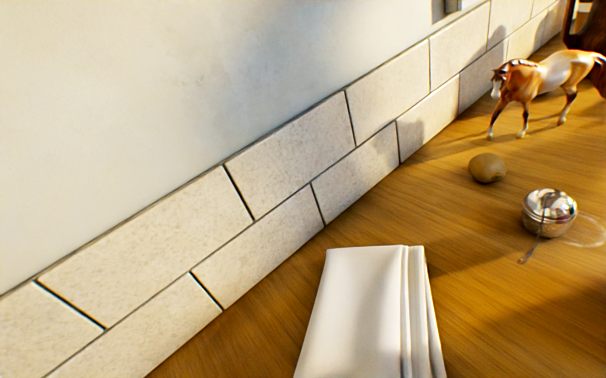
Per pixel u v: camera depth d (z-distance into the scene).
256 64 0.315
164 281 0.328
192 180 0.311
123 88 0.250
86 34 0.224
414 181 0.497
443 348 0.292
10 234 0.238
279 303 0.387
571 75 0.443
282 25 0.317
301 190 0.409
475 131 0.558
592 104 0.520
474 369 0.271
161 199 0.298
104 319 0.301
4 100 0.210
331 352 0.267
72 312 0.280
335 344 0.274
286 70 0.339
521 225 0.374
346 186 0.467
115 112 0.253
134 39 0.243
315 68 0.363
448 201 0.440
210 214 0.334
